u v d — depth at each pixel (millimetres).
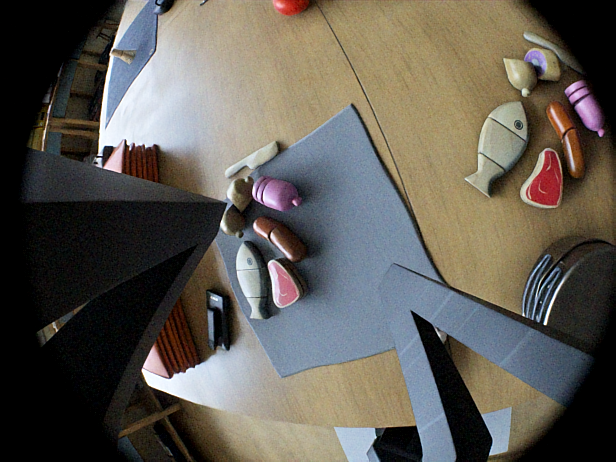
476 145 276
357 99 340
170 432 1658
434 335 65
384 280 85
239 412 498
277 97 399
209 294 473
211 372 525
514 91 243
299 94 380
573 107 203
